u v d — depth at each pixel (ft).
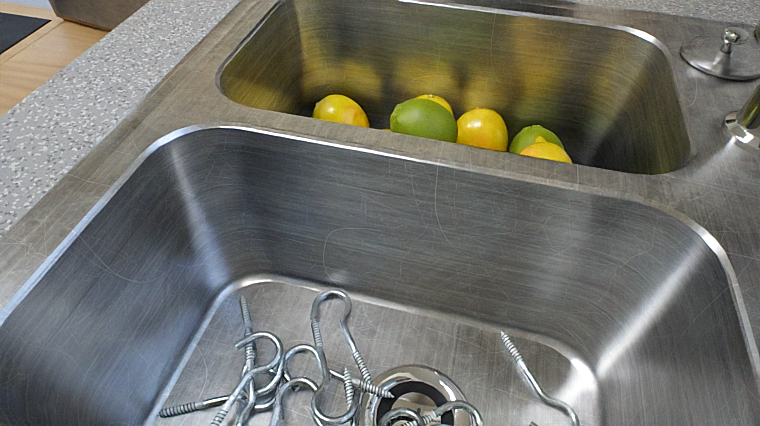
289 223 1.365
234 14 1.536
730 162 1.099
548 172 1.069
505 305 1.366
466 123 1.743
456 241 1.245
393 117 1.608
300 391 1.303
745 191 1.037
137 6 6.731
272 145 1.184
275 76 1.665
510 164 1.085
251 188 1.306
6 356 0.826
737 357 0.819
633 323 1.172
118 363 1.112
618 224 1.079
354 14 1.727
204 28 1.500
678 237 1.011
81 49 7.087
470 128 1.730
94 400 1.048
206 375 1.330
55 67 6.757
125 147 1.107
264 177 1.266
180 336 1.340
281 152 1.192
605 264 1.163
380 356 1.373
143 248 1.137
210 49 1.400
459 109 1.875
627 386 1.170
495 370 1.350
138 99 1.246
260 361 1.359
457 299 1.403
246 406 1.238
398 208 1.219
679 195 1.026
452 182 1.119
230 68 1.384
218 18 1.544
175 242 1.254
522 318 1.386
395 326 1.437
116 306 1.079
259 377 1.328
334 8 1.728
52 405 0.916
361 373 1.313
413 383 1.321
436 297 1.421
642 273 1.113
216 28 1.474
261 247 1.468
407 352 1.383
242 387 1.246
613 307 1.216
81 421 0.994
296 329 1.427
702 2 1.666
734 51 1.377
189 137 1.172
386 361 1.364
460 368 1.352
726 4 1.658
